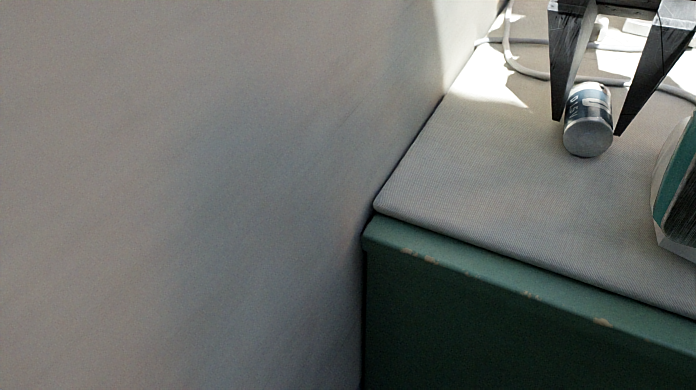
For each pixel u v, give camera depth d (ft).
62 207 0.386
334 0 0.687
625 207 1.077
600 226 1.036
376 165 1.095
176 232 0.525
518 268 1.001
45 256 0.386
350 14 0.746
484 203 1.094
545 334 1.059
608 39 1.704
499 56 1.622
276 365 0.911
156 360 0.562
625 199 1.096
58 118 0.360
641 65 1.064
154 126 0.449
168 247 0.520
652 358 0.957
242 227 0.647
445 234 1.058
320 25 0.672
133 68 0.408
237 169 0.594
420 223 1.071
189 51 0.460
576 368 1.082
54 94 0.351
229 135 0.558
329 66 0.735
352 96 0.850
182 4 0.435
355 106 0.877
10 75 0.320
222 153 0.557
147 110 0.435
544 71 1.540
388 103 1.040
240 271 0.678
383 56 0.928
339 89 0.792
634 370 1.001
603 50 1.642
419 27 1.074
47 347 0.415
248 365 0.797
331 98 0.775
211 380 0.698
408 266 1.068
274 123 0.640
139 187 0.455
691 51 1.629
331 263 1.019
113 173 0.422
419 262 1.042
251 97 0.575
